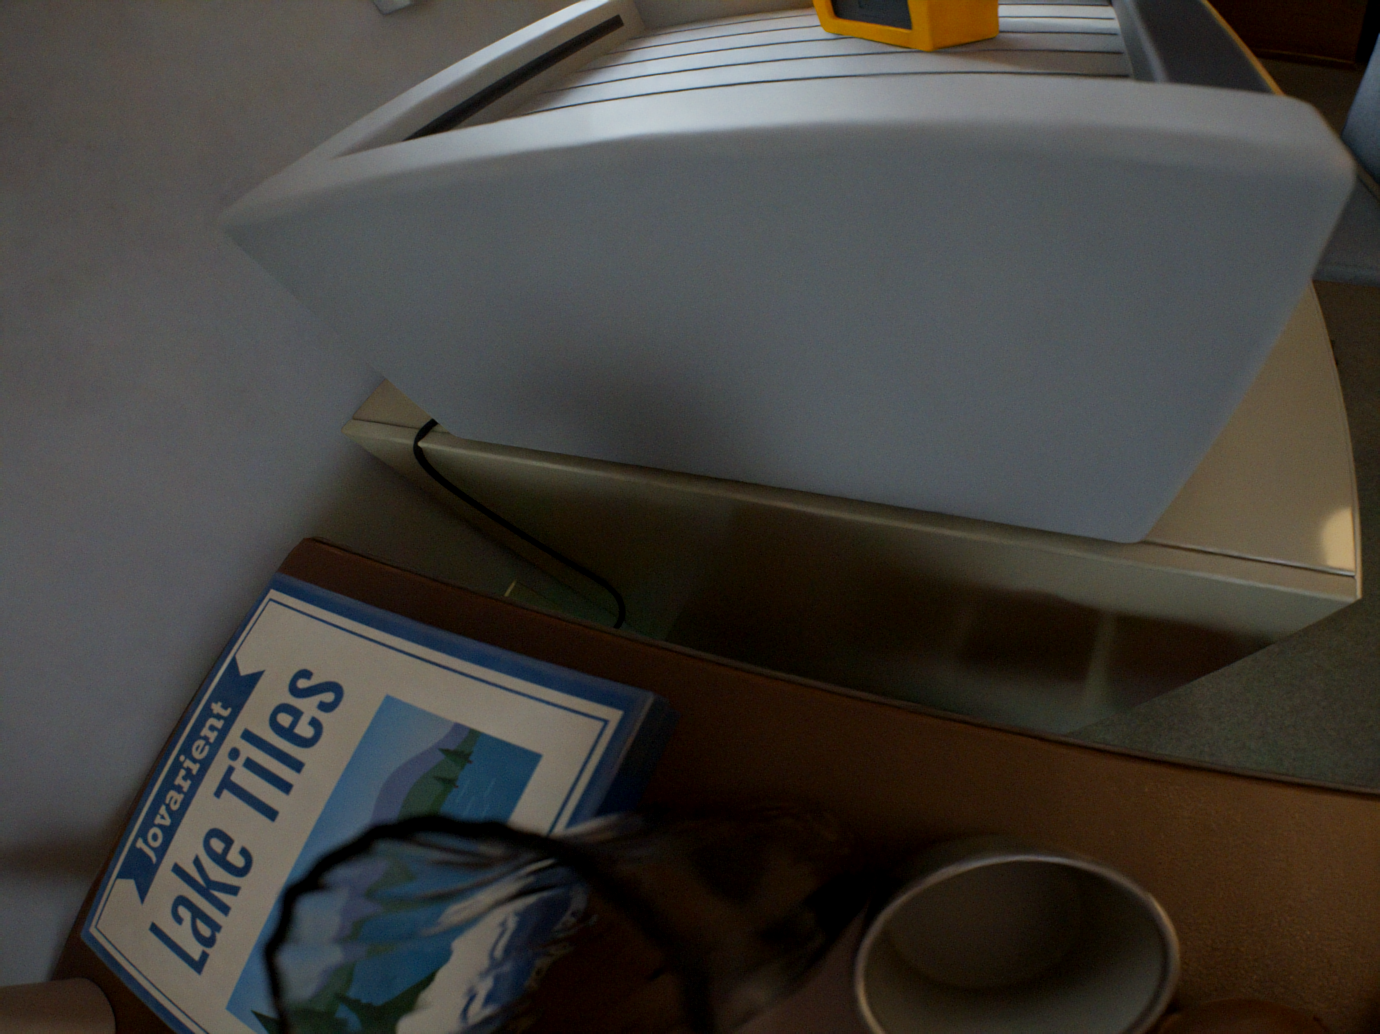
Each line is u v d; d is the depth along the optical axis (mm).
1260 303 119
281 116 348
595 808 217
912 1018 137
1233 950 155
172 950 208
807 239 156
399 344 293
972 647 458
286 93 343
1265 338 128
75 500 314
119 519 341
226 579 415
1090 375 166
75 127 246
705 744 267
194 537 388
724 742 266
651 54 315
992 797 222
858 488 283
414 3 357
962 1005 156
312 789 248
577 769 227
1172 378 153
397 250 216
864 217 143
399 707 263
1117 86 110
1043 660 434
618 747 229
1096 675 430
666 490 350
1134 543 256
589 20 323
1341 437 249
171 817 254
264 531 436
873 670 671
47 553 303
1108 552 257
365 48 374
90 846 326
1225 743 711
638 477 352
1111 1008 116
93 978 244
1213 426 164
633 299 205
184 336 351
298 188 210
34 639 299
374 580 374
